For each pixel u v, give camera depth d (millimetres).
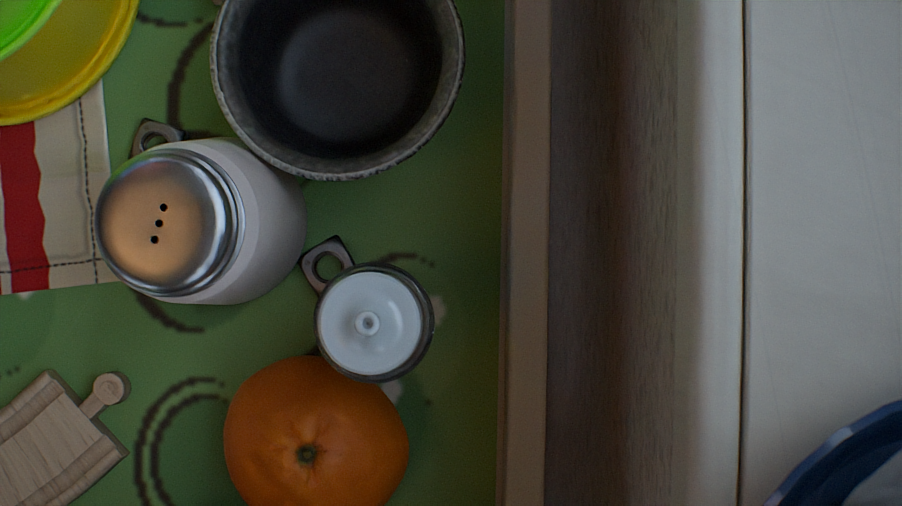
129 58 437
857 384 265
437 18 392
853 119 267
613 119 486
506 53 438
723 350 265
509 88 437
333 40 428
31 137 435
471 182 436
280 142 395
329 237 435
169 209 324
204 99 436
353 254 435
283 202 390
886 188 266
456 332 434
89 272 433
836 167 266
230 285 353
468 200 436
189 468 432
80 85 429
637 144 425
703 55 268
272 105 420
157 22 437
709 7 268
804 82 267
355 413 389
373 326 322
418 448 433
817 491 259
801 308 265
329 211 435
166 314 434
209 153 350
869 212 266
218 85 387
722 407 264
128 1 432
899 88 267
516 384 412
